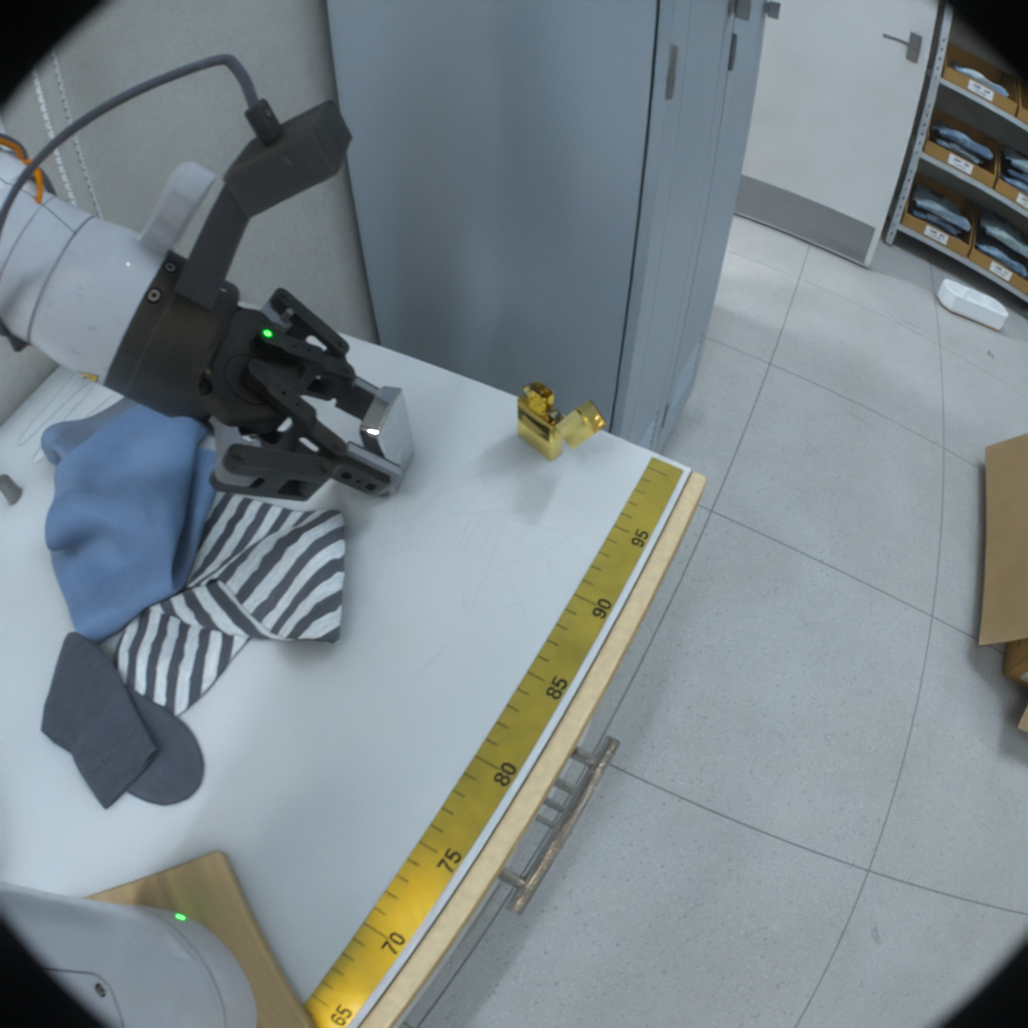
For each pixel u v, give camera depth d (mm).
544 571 325
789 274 1906
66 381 441
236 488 258
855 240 1931
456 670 291
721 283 1833
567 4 405
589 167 547
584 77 466
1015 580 1018
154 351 220
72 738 248
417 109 577
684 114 512
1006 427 1486
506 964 760
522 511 348
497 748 267
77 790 235
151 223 208
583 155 539
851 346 1665
